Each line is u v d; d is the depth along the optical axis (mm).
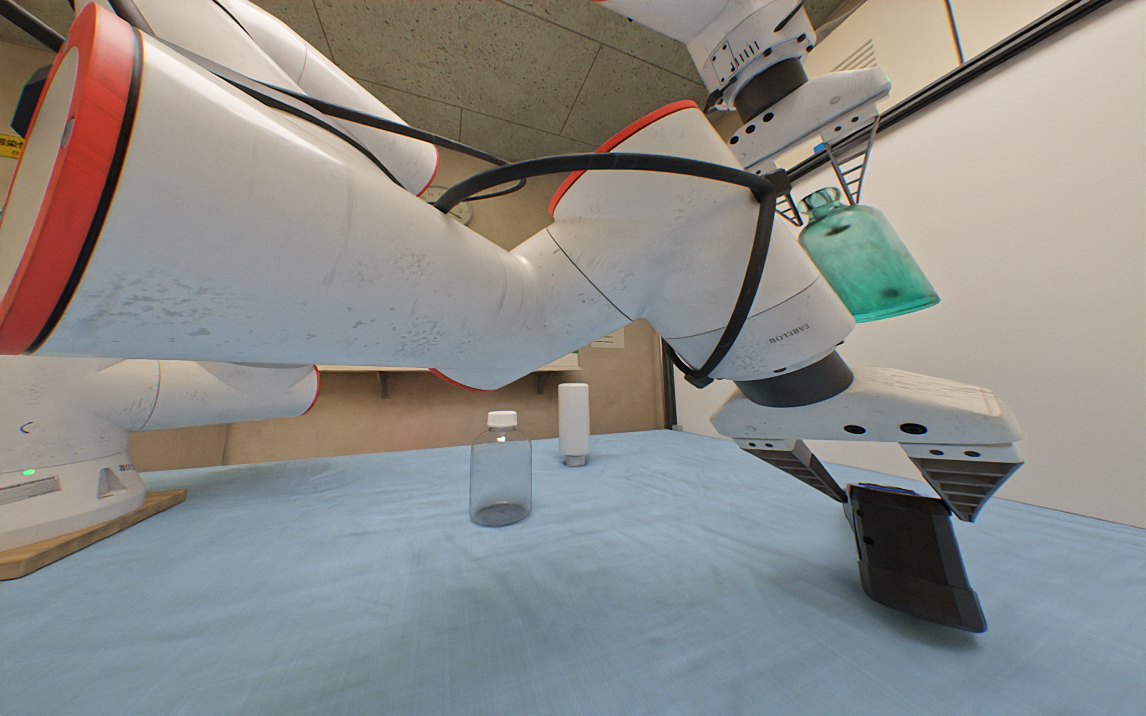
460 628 170
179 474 459
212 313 55
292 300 62
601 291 134
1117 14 292
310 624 174
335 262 64
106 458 288
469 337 108
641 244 123
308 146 62
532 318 132
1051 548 243
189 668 148
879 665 146
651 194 115
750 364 138
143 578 216
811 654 152
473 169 1628
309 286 62
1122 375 283
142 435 795
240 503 348
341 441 1258
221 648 159
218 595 198
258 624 174
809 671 144
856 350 466
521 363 159
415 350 98
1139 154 280
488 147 1615
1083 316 301
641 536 267
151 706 131
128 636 167
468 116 1423
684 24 250
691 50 286
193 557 242
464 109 1386
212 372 344
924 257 403
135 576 219
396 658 152
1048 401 317
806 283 125
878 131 448
